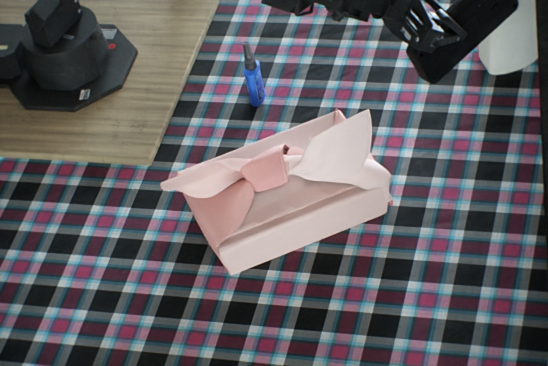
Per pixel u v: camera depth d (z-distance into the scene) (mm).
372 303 1936
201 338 1941
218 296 1989
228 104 2267
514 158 2084
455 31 2006
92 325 1989
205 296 1993
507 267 1942
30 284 2062
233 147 2196
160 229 2098
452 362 1846
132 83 2318
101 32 2325
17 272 2083
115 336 1968
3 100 2341
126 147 2213
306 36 2354
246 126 2224
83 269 2066
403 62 2270
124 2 2474
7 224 2157
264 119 2229
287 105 2243
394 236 2015
